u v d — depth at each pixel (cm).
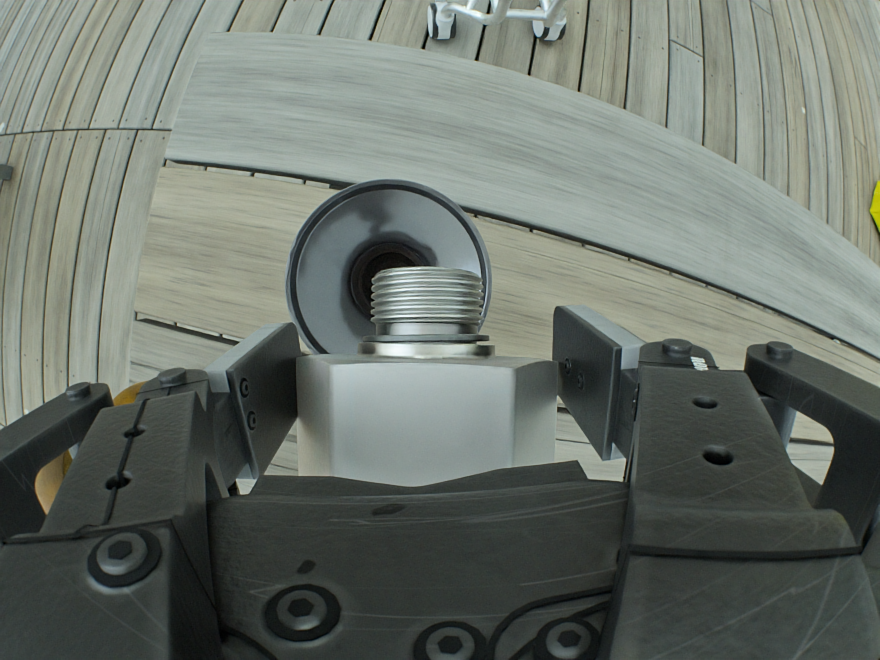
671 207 38.6
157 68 90.4
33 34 79.5
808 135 106.6
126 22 86.1
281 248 36.6
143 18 86.9
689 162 38.1
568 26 97.5
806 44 101.7
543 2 71.1
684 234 39.0
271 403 8.2
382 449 7.2
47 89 85.6
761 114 104.1
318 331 23.9
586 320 8.4
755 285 40.3
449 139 36.5
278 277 36.8
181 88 92.2
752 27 99.9
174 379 5.7
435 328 8.9
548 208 37.8
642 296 39.4
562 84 99.7
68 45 84.0
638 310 39.5
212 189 35.4
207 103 34.2
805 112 105.1
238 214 35.9
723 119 103.5
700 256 39.4
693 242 39.1
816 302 41.5
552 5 67.0
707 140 104.0
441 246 24.5
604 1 96.9
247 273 36.6
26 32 78.5
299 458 9.7
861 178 110.3
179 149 34.6
